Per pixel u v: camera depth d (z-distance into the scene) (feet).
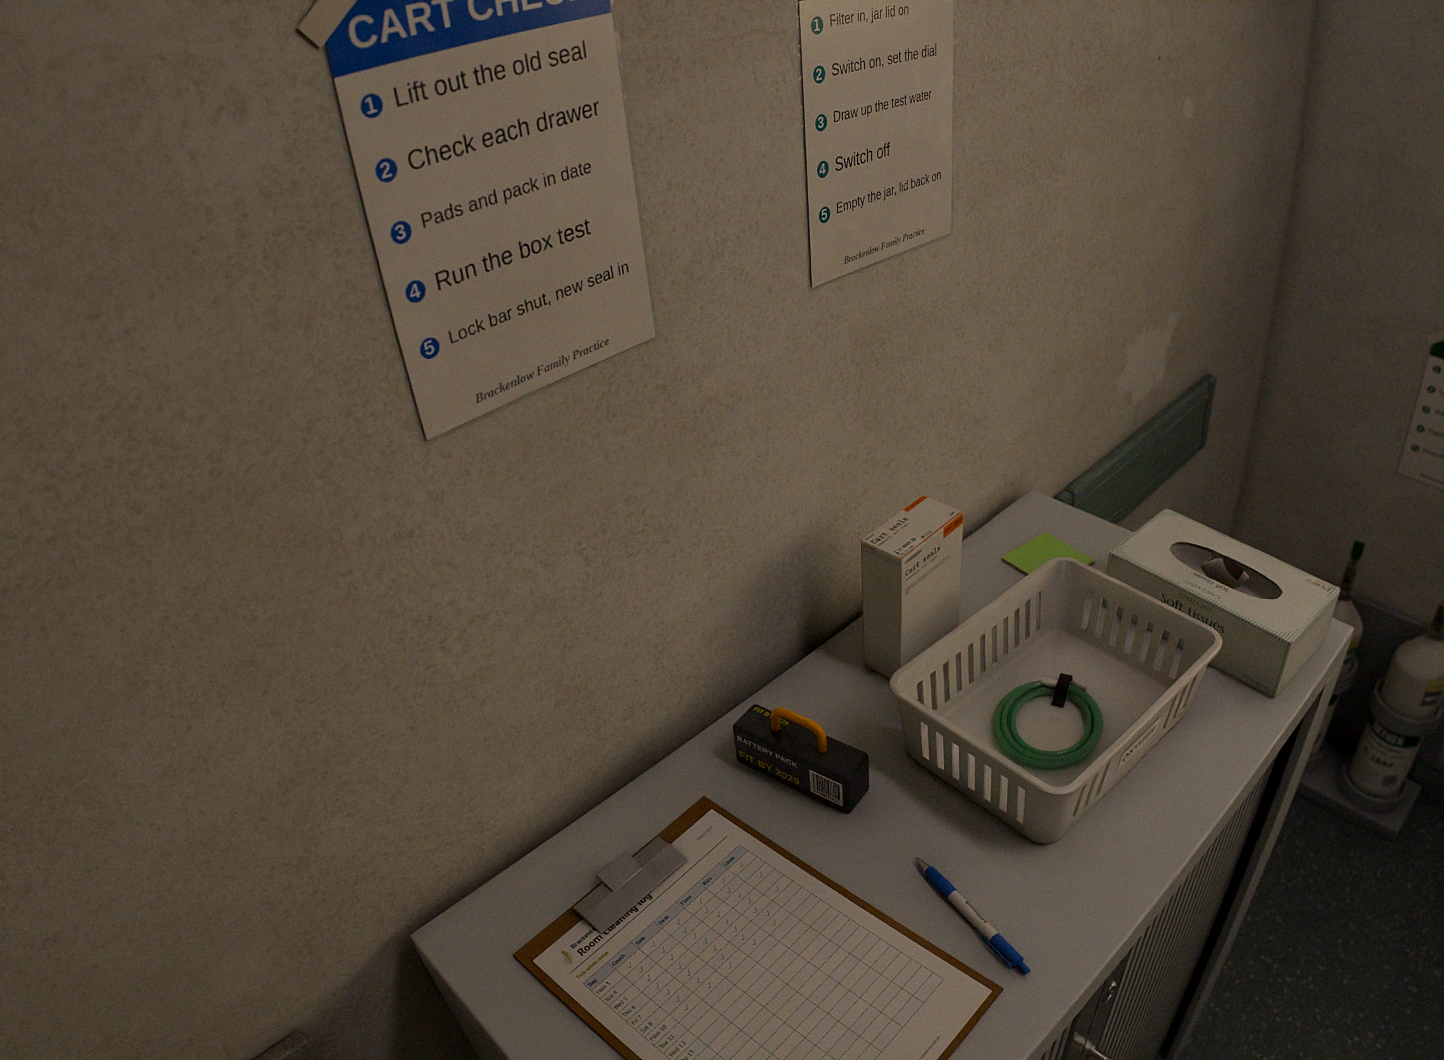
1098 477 4.682
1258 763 2.917
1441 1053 4.939
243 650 2.099
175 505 1.881
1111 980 2.962
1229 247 5.040
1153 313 4.636
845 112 2.753
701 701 3.300
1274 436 6.292
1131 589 3.201
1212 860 3.490
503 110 2.057
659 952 2.583
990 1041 2.300
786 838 2.881
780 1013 2.409
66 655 1.815
